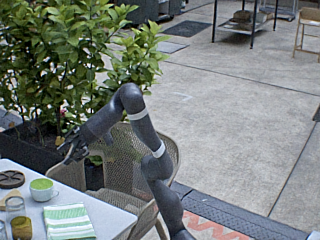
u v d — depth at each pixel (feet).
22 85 9.846
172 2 29.366
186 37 26.244
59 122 10.491
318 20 22.745
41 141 10.997
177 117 15.737
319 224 10.400
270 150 13.804
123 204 8.329
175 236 6.492
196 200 10.889
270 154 13.565
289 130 15.207
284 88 19.076
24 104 10.876
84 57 8.773
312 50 25.352
